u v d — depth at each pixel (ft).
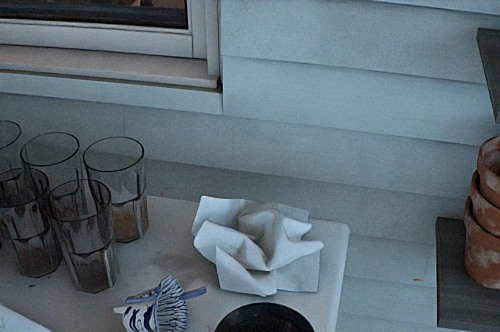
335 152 3.454
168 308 2.345
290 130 3.445
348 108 3.261
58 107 3.701
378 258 3.856
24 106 3.753
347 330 4.329
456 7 2.792
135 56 3.685
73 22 3.682
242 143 3.553
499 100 2.192
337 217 3.718
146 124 3.627
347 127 3.318
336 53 3.081
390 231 3.688
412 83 3.112
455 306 2.904
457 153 3.294
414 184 3.448
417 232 3.651
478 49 2.906
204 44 3.564
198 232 2.506
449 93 3.094
